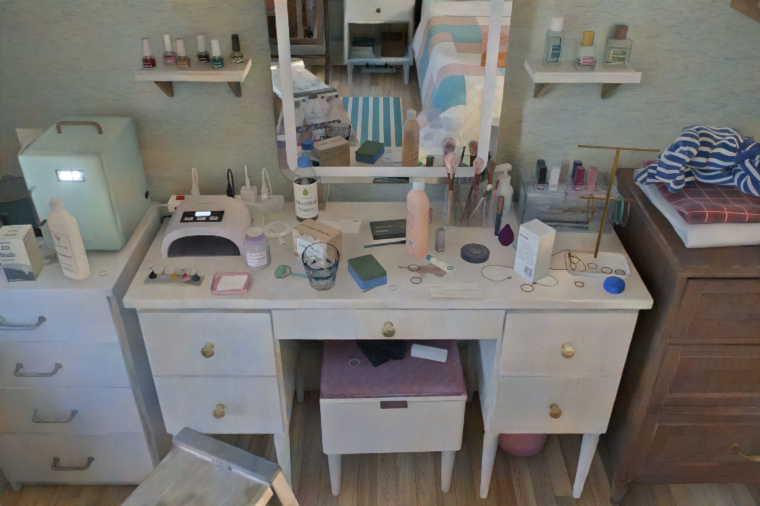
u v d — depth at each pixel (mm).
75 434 1808
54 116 1776
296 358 1947
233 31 1657
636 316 1544
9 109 1764
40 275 1586
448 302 1518
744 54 1695
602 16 1642
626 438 1788
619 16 1642
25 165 1524
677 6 1630
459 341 2212
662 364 1618
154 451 1876
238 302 1515
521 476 2022
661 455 1801
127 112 1771
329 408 1736
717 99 1760
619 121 1792
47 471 1890
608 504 1942
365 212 1843
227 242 1700
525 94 1750
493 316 1541
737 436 1761
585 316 1543
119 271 1601
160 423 1906
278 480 1100
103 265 1622
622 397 1817
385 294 1532
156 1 1617
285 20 1579
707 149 1528
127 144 1680
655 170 1603
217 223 1617
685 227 1509
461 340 2210
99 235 1624
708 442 1773
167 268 1613
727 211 1489
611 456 1902
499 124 1726
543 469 2044
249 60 1679
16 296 1552
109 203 1582
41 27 1649
